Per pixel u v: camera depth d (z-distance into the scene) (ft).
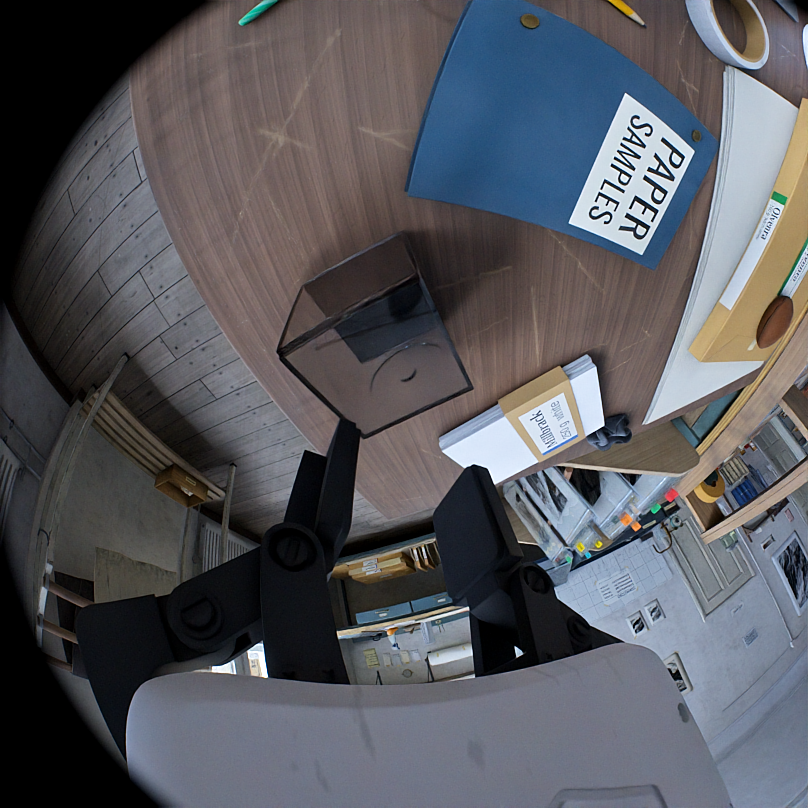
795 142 0.365
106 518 1.750
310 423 0.793
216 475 4.318
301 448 4.773
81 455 1.446
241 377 3.265
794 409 1.808
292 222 0.399
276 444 4.453
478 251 0.598
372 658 7.747
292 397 0.700
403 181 0.427
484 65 0.244
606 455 2.167
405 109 0.317
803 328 1.479
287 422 4.215
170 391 2.738
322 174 0.357
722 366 1.418
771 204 0.587
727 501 10.465
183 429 3.274
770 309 0.933
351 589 9.271
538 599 0.224
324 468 0.228
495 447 1.122
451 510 0.334
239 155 0.249
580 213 0.513
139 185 0.816
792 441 12.060
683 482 3.526
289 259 0.450
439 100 0.280
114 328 1.594
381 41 0.190
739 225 0.674
